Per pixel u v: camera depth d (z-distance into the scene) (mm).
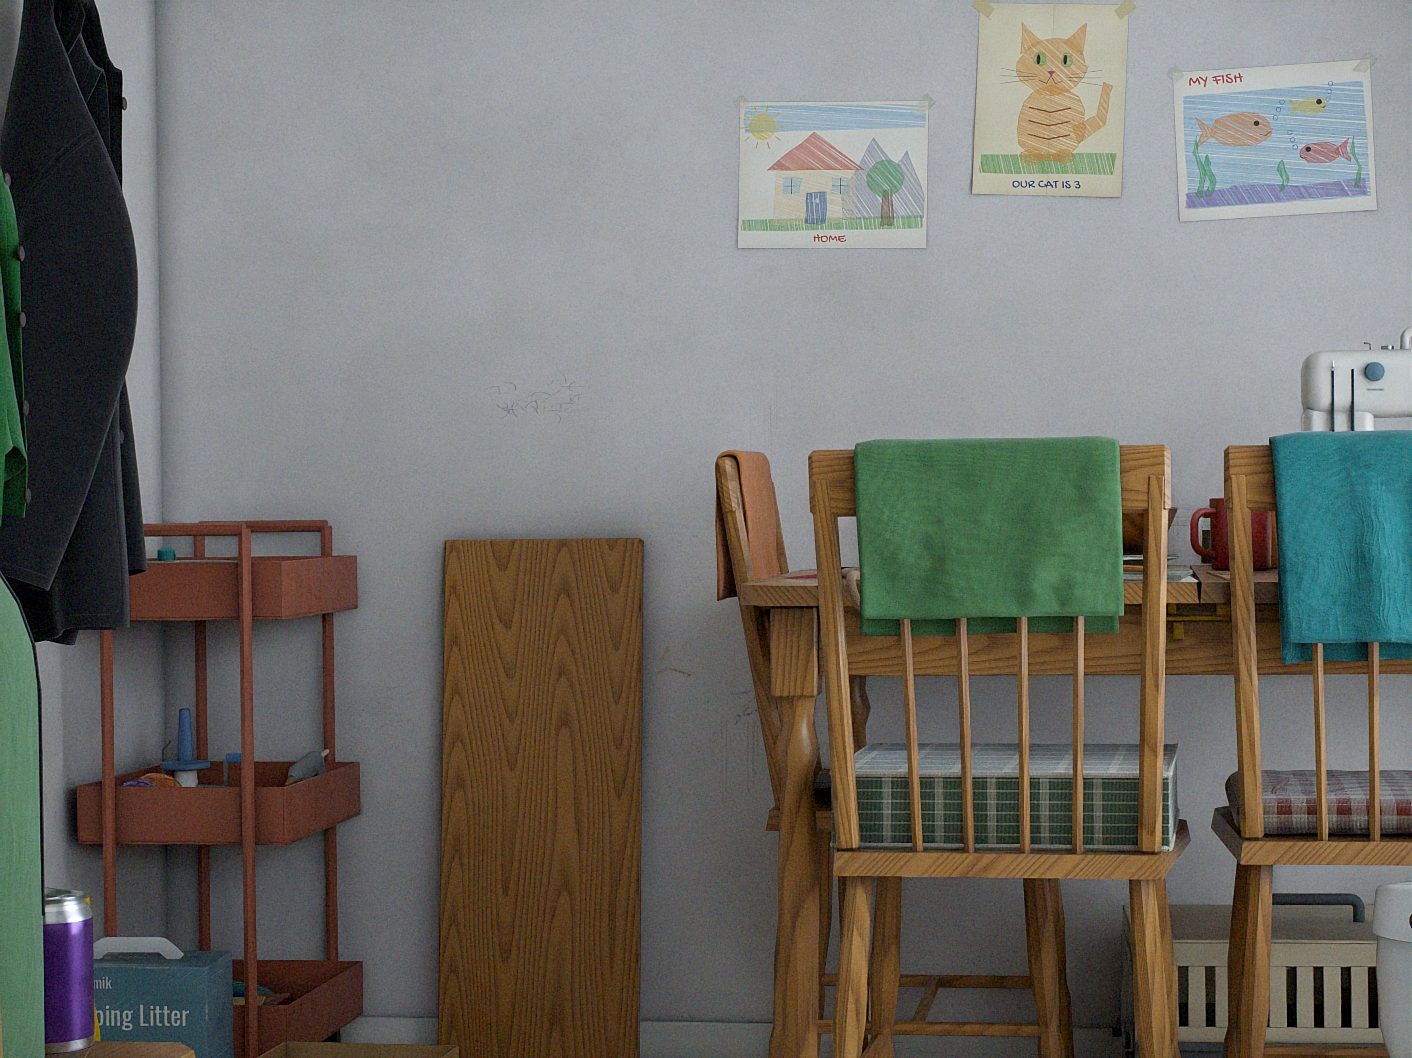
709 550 4219
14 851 1893
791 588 3361
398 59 4283
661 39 4221
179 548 4344
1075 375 4134
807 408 4194
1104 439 3100
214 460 4334
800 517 4198
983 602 3117
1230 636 3338
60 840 3925
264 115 4316
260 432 4322
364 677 4302
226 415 4330
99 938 4067
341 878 4311
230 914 4338
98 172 3653
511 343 4261
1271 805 3312
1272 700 4097
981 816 3232
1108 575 3099
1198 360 4107
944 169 4160
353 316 4298
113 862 3911
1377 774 3253
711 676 4221
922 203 4164
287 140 4311
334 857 4272
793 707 3403
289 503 4316
